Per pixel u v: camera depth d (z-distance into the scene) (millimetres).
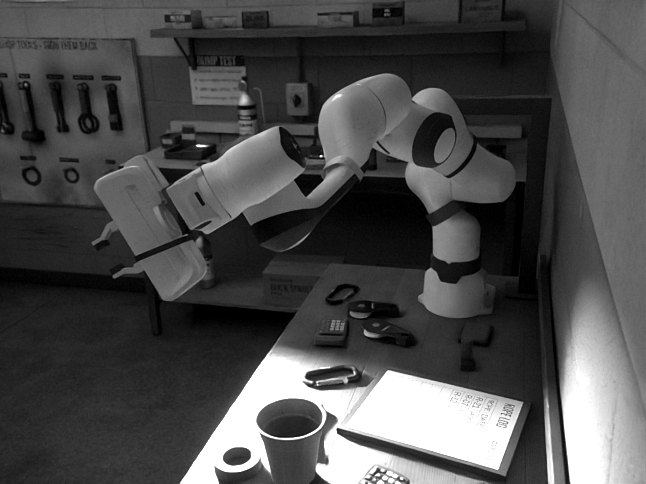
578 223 1099
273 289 3311
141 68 3540
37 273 4176
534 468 1160
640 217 581
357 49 3208
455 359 1488
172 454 2629
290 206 1039
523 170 2848
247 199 965
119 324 3662
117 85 3584
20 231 4106
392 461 1182
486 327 1593
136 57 3517
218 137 3528
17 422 2880
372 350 1535
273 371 1466
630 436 577
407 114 1259
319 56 3270
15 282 4243
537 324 1628
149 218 982
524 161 2985
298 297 3296
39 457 2660
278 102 3401
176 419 2836
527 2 2955
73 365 3284
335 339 1544
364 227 3503
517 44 3018
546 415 1222
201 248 3479
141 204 981
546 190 2212
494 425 1248
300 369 1470
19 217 4073
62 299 3992
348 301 1776
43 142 3825
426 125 1262
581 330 961
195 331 3550
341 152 1149
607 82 876
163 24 3427
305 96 3271
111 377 3166
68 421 2865
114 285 4055
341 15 2966
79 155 3791
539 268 1777
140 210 982
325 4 3182
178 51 3453
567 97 1576
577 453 945
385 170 2938
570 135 1391
